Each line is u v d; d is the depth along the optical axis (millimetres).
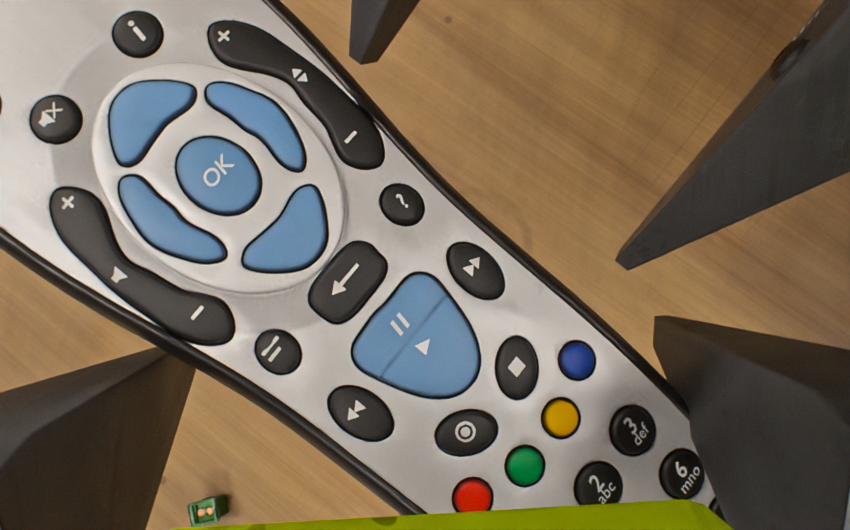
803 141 89
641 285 388
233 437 399
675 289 386
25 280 421
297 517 391
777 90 88
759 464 93
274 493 393
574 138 401
